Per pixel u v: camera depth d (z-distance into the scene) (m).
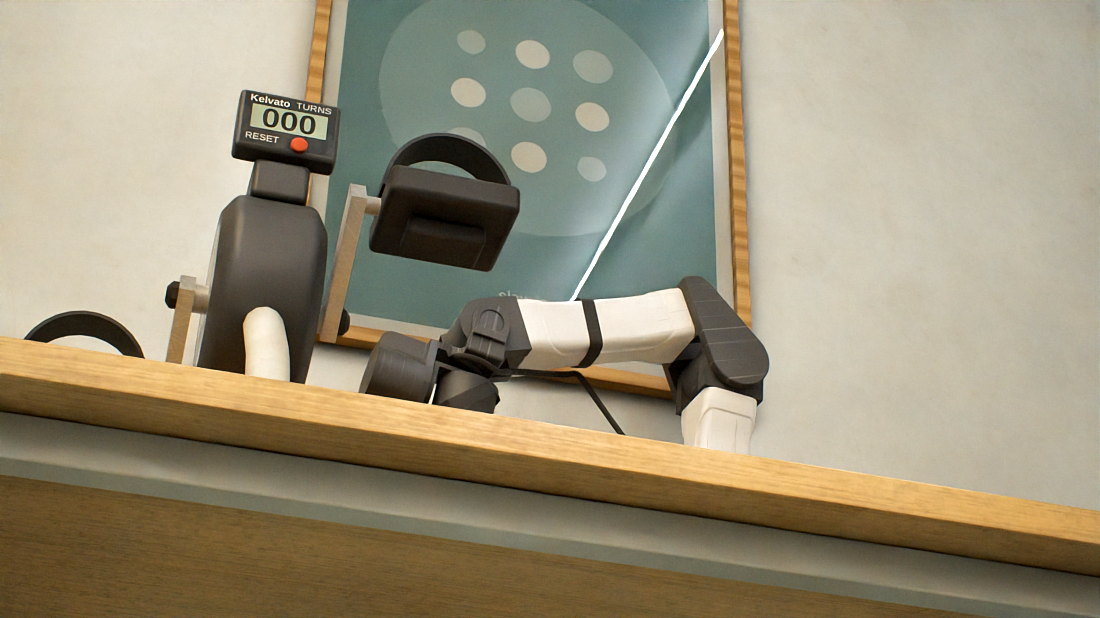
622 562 1.148
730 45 2.173
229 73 1.979
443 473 1.119
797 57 2.220
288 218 1.376
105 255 1.823
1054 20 2.379
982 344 2.067
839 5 2.286
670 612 1.288
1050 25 2.372
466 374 1.666
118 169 1.879
